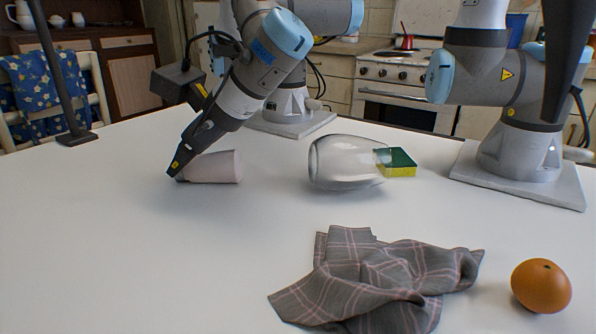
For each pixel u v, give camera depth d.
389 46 2.006
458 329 0.303
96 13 2.887
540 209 0.482
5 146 1.156
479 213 0.471
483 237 0.423
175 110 0.897
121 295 0.334
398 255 0.369
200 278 0.356
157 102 3.179
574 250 0.402
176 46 3.231
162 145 0.680
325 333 0.298
